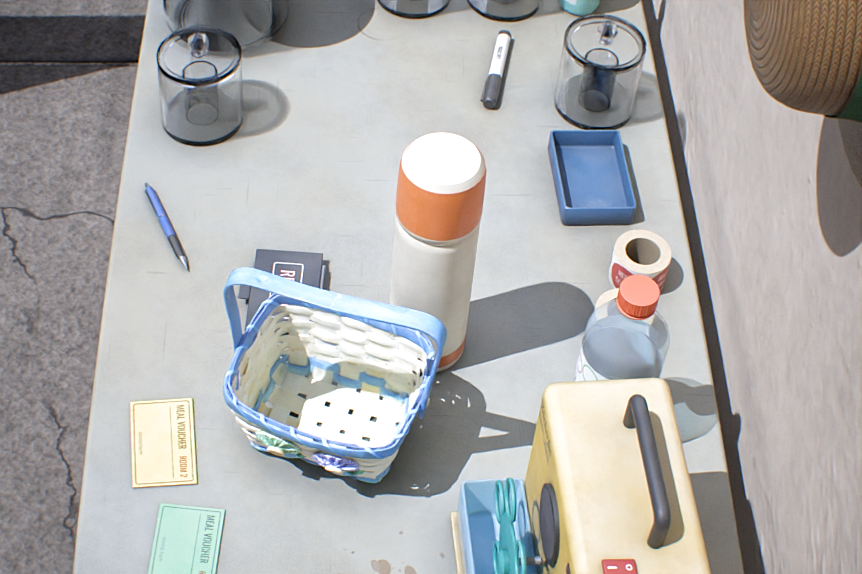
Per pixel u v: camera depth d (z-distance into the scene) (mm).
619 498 1270
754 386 1621
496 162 1823
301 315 1536
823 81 1078
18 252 2650
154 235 1717
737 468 1680
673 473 1289
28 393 2462
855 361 1300
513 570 1333
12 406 2443
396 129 1847
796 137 1480
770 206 1571
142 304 1654
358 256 1716
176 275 1682
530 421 1589
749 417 1637
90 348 2528
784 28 1073
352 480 1530
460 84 1905
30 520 2310
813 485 1406
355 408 1577
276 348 1557
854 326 1304
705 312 1845
